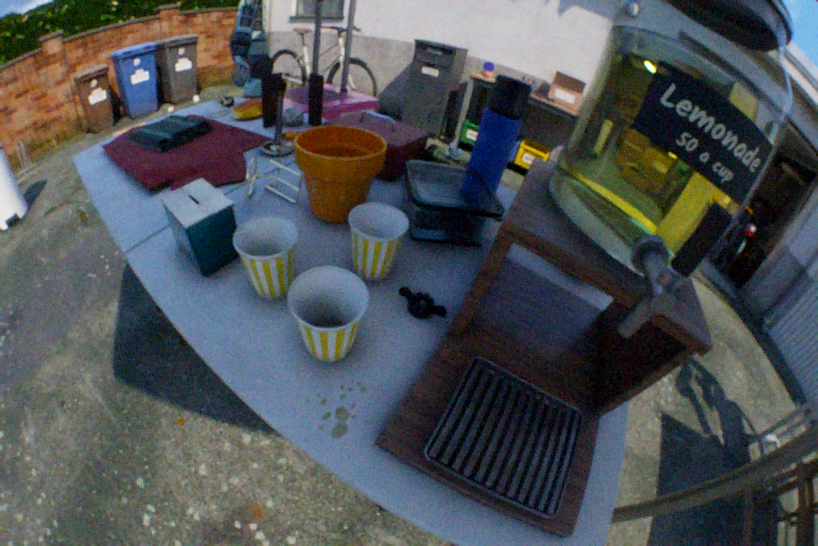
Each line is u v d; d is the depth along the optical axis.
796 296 1.122
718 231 0.091
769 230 2.346
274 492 0.706
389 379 0.302
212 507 0.621
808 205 0.901
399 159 0.580
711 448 0.788
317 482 0.755
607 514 0.192
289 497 0.704
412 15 2.559
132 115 2.800
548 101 2.075
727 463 0.692
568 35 1.903
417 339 0.343
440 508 0.209
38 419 0.559
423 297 0.374
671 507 0.249
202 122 0.659
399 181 0.613
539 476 0.208
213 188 0.356
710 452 0.773
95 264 1.170
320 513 0.684
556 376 0.308
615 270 0.190
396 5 2.557
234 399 0.899
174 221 0.324
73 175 1.790
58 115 2.137
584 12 1.673
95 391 0.750
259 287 0.332
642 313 0.139
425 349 0.334
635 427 0.940
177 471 0.668
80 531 0.372
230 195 0.502
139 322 1.015
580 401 0.284
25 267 1.010
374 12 2.725
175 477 0.652
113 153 0.555
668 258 0.149
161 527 0.517
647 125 0.132
